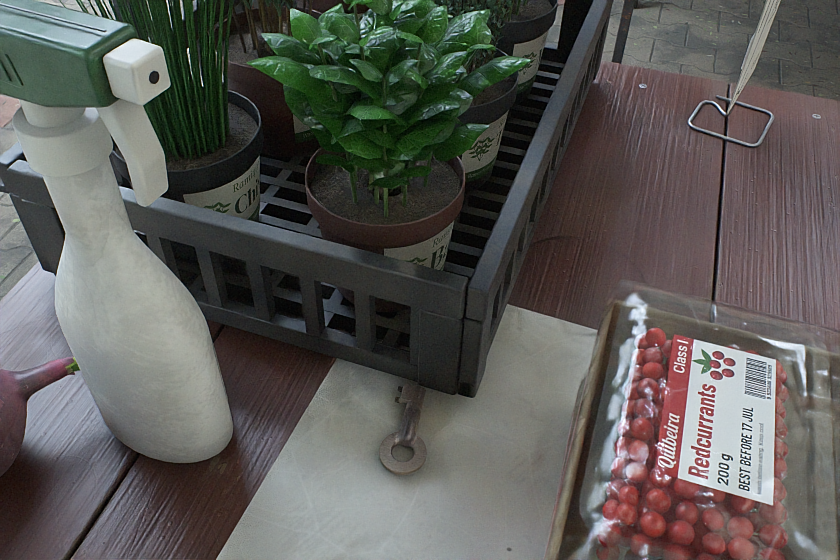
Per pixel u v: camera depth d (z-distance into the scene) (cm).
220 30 43.4
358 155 39.5
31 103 28.9
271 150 60.8
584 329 50.9
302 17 37.6
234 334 50.2
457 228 55.8
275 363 48.5
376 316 49.7
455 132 44.4
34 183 45.7
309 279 43.5
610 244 56.8
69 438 44.5
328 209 45.6
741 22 272.2
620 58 236.2
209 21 46.3
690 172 63.0
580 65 55.3
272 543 40.2
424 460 43.1
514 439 44.9
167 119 49.5
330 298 50.8
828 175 63.0
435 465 43.6
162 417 39.6
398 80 36.2
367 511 41.6
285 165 60.6
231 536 40.5
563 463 41.9
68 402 46.2
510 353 49.4
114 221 33.5
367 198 46.2
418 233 44.0
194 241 44.2
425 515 41.5
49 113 29.2
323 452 44.1
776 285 54.1
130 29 26.7
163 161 30.0
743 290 53.7
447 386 45.4
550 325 51.1
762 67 250.6
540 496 42.4
